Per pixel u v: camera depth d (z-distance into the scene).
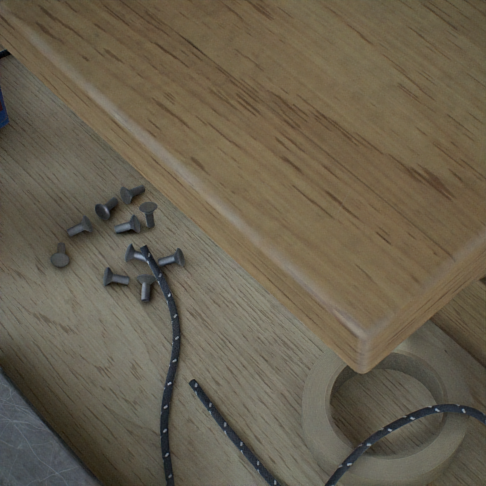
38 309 0.802
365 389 0.760
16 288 0.812
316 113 0.296
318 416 0.722
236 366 0.773
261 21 0.316
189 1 0.322
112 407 0.757
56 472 0.642
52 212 0.850
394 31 0.313
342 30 0.313
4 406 0.667
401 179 0.283
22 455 0.648
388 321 0.262
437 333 0.783
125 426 0.749
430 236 0.273
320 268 0.269
